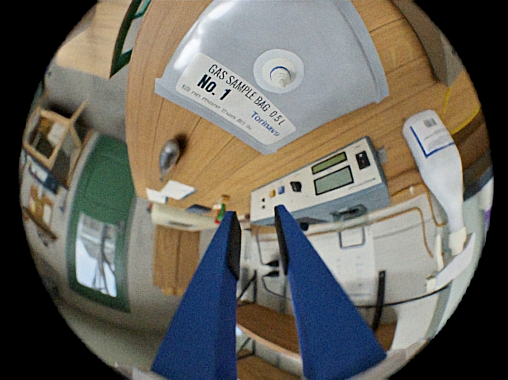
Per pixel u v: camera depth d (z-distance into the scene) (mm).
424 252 153
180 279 994
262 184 317
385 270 225
